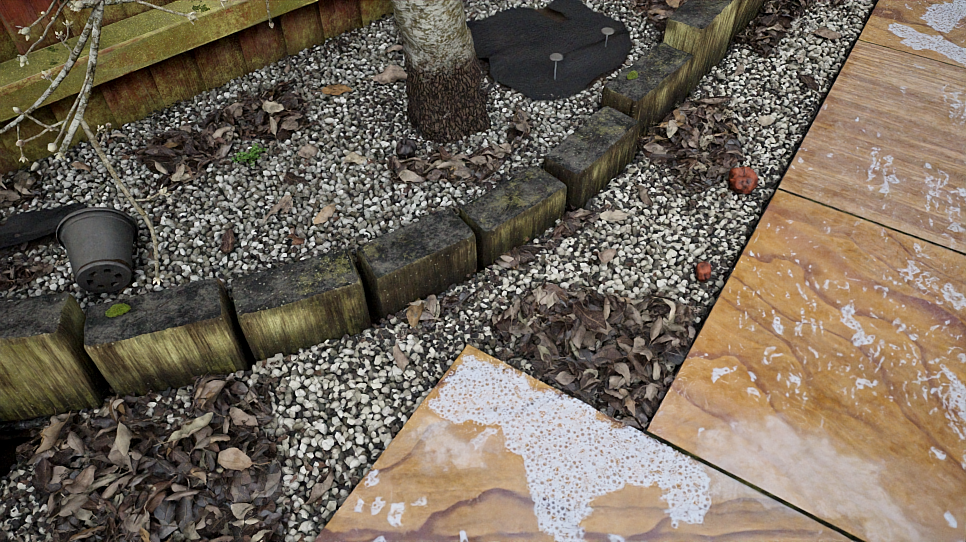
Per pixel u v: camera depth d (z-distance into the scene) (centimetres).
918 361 110.4
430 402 107.4
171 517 97.5
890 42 168.1
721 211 135.6
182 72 149.5
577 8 171.8
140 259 122.7
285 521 97.5
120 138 144.3
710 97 151.8
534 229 131.5
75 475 102.3
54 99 131.1
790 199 134.2
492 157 136.5
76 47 95.6
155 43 136.9
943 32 170.5
